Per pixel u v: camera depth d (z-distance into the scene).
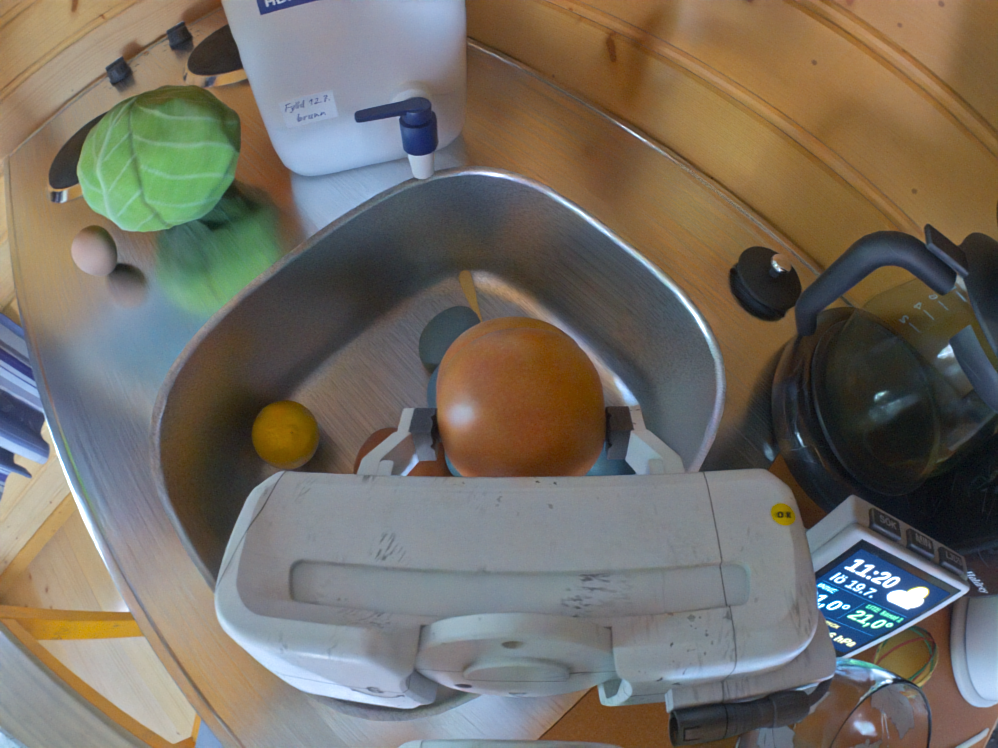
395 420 0.466
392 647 0.115
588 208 0.388
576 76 0.444
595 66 0.417
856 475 0.260
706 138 0.388
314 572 0.141
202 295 0.343
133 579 0.255
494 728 0.238
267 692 0.237
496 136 0.421
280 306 0.387
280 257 0.359
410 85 0.319
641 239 0.377
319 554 0.144
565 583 0.136
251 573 0.133
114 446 0.291
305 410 0.404
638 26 0.348
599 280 0.426
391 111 0.290
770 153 0.347
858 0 0.196
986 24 0.133
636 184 0.403
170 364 0.319
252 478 0.425
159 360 0.320
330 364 0.479
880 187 0.284
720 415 0.320
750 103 0.328
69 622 0.424
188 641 0.244
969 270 0.163
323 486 0.165
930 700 0.228
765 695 0.112
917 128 0.227
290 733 0.227
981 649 0.209
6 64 0.357
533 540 0.146
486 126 0.427
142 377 0.314
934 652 0.202
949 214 0.245
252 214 0.377
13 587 0.948
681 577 0.134
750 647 0.111
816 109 0.285
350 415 0.466
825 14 0.224
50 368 0.312
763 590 0.124
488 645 0.113
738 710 0.107
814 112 0.289
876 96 0.238
